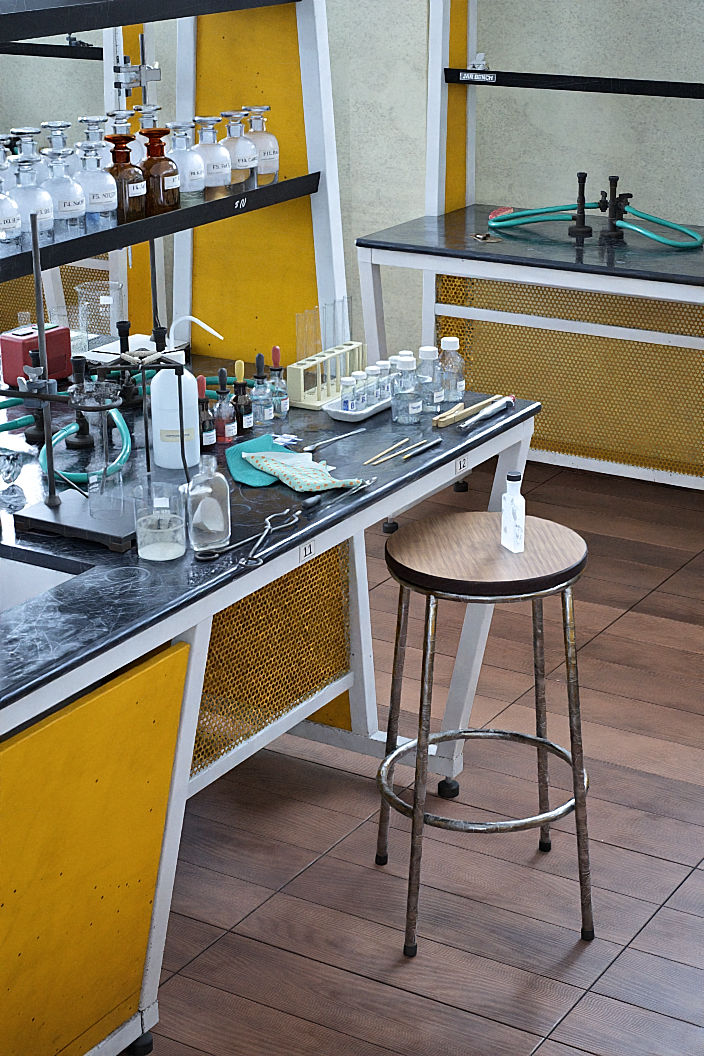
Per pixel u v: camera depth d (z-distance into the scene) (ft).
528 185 17.615
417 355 17.838
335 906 10.923
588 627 14.706
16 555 8.895
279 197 10.939
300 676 11.719
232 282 11.846
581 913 10.547
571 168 17.337
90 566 8.666
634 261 14.597
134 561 8.687
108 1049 9.288
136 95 18.177
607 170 17.157
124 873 8.816
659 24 16.500
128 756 8.447
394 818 11.890
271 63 11.223
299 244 11.498
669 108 16.678
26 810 7.882
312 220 11.371
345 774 12.452
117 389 10.676
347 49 18.194
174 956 10.454
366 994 10.097
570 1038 9.712
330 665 12.011
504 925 10.717
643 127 16.856
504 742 12.865
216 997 10.085
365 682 12.216
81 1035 9.057
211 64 11.447
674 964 10.333
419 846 10.256
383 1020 9.875
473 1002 10.017
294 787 12.289
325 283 11.454
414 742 11.097
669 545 16.366
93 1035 9.165
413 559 10.055
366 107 17.336
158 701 8.497
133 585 8.409
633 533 16.653
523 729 13.048
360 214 17.708
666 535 16.598
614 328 15.786
